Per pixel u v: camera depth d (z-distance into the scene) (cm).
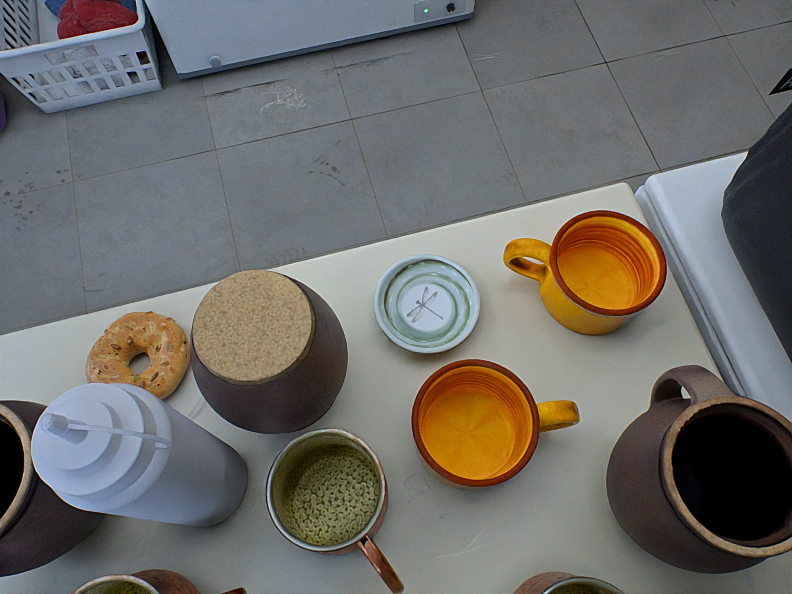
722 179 65.5
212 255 170.3
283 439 55.3
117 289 166.4
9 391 56.7
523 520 53.0
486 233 63.0
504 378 51.7
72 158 181.4
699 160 182.5
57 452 31.5
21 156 181.5
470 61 195.4
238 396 44.1
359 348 58.4
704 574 51.5
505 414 55.6
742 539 47.0
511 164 181.6
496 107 189.0
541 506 53.4
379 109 188.4
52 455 31.5
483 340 58.8
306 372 44.6
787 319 55.5
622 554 52.0
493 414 55.8
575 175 180.4
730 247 62.6
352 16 184.6
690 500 52.8
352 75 193.1
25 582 51.0
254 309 44.4
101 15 182.0
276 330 43.8
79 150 182.4
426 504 53.4
